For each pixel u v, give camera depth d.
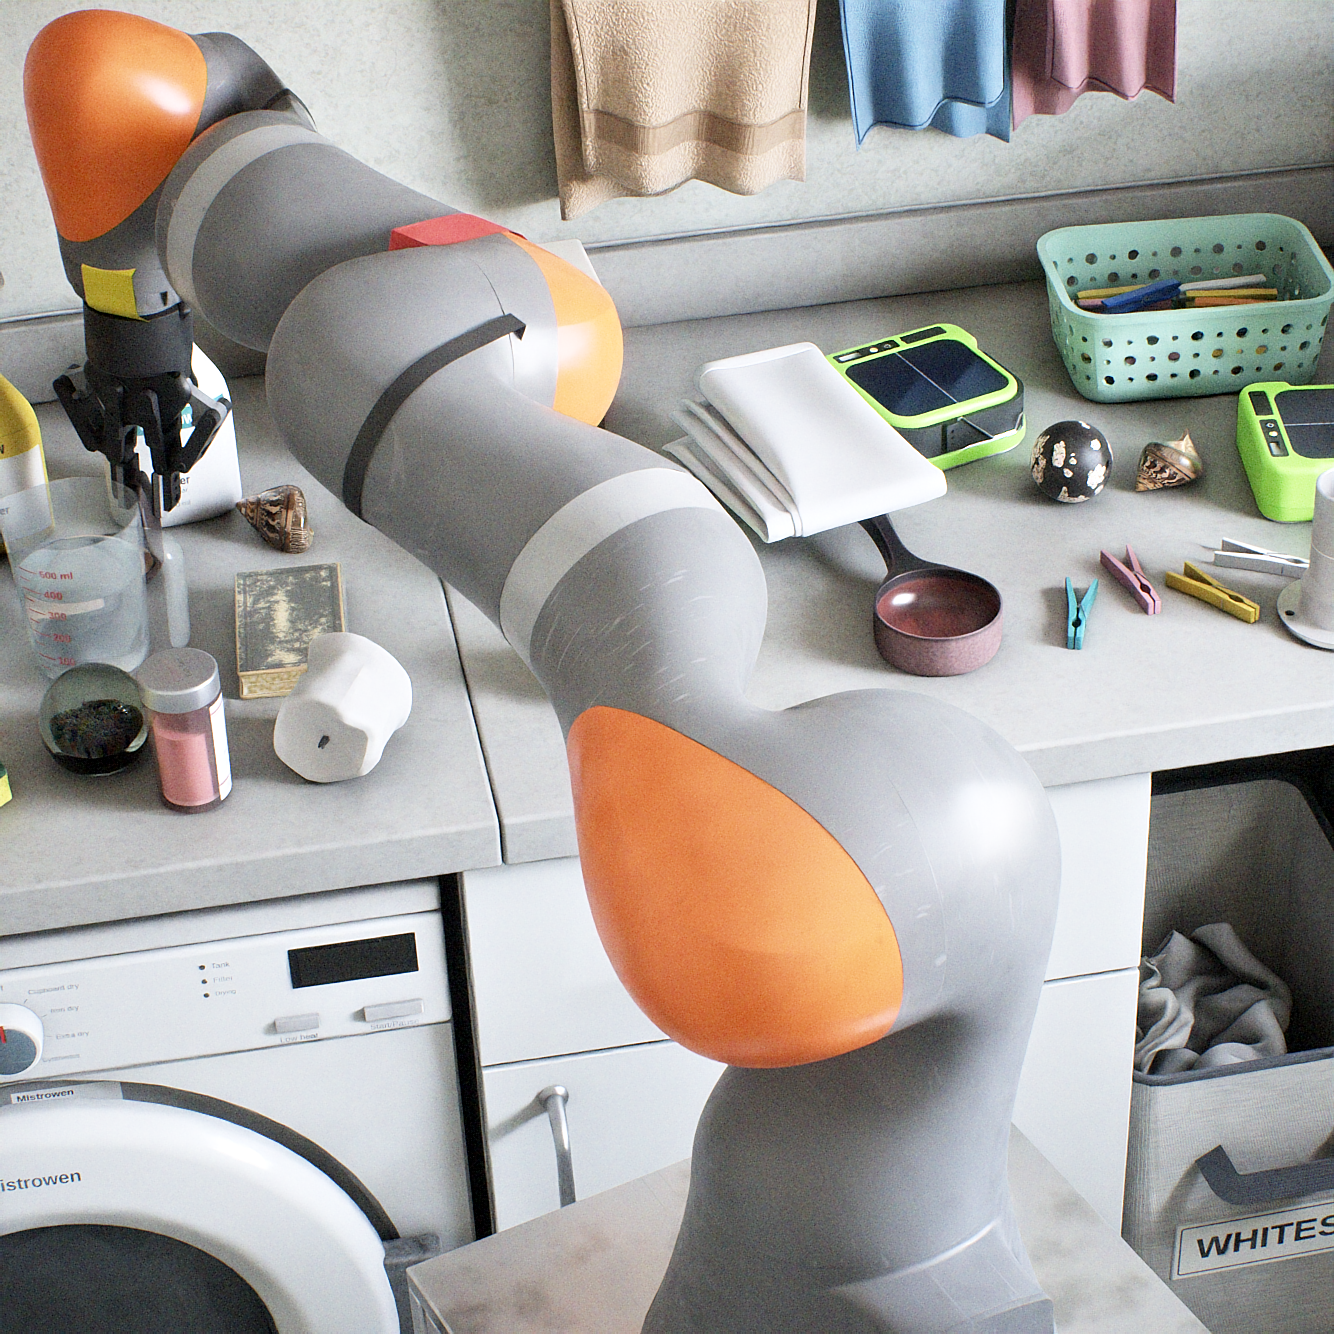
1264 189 2.659
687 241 2.597
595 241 2.595
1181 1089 2.484
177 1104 2.238
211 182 1.977
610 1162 2.308
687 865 1.582
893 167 2.606
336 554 2.369
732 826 1.584
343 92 2.483
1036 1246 1.940
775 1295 1.734
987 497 2.399
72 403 2.292
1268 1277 2.629
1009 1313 1.694
